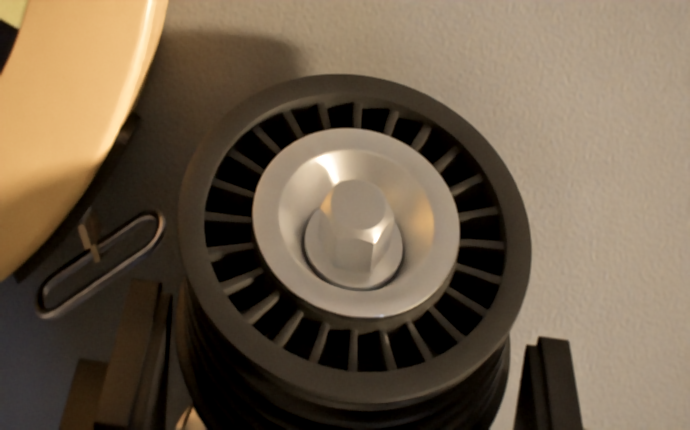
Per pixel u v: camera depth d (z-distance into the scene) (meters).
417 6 0.292
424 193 0.263
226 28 0.292
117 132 0.268
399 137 0.281
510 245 0.259
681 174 0.297
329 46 0.293
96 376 0.249
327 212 0.256
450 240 0.257
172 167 0.296
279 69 0.293
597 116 0.296
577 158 0.297
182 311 0.272
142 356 0.240
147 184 0.296
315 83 0.278
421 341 0.247
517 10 0.293
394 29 0.293
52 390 0.301
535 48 0.294
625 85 0.295
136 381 0.234
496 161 0.271
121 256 0.298
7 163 0.267
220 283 0.251
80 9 0.263
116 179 0.296
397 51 0.293
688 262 0.300
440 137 0.276
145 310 0.250
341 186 0.259
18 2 0.263
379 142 0.269
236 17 0.292
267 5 0.292
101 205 0.296
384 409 0.242
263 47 0.293
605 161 0.297
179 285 0.299
